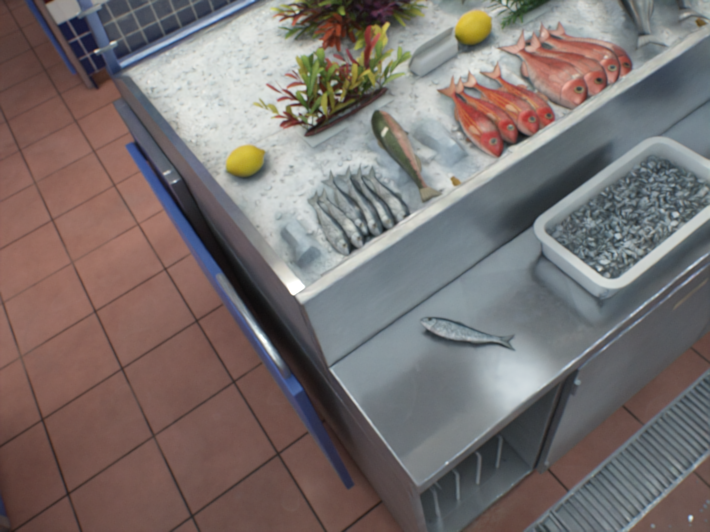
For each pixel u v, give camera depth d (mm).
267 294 1122
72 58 2948
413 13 1242
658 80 969
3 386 2067
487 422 838
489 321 933
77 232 2470
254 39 1327
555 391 1115
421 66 1086
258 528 1658
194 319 2116
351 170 986
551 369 871
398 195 923
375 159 990
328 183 971
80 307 2228
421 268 902
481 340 905
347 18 1280
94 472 1828
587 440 1667
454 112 1026
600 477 1694
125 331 2130
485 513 1594
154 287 2232
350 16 1249
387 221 886
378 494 1641
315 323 824
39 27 3586
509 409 845
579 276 929
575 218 977
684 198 972
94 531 1719
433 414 857
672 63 960
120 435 1890
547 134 891
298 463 1751
